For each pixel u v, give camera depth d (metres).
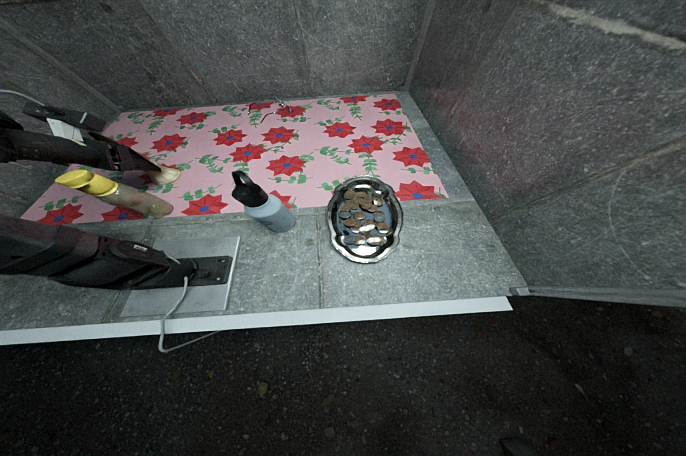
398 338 0.936
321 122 0.603
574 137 0.234
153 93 0.648
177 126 0.622
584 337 0.907
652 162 0.179
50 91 0.530
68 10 0.449
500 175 0.346
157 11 0.460
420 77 0.591
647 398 0.790
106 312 0.322
